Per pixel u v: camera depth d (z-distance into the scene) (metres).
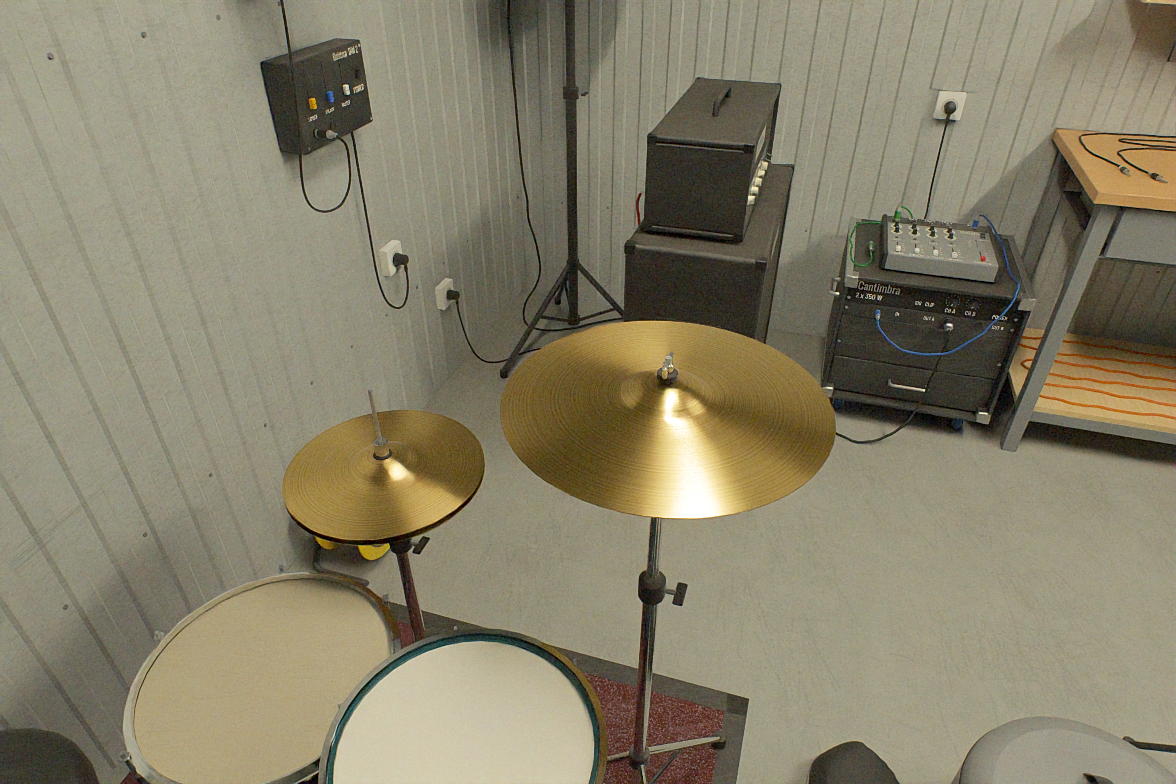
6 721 1.351
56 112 1.249
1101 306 2.742
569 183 2.687
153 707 1.037
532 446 0.838
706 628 1.938
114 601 1.542
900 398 2.563
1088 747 1.300
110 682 1.569
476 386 2.839
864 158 2.702
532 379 0.945
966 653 1.877
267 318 1.837
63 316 1.318
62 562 1.403
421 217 2.470
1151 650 1.885
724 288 1.849
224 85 1.581
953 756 1.659
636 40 2.718
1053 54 2.364
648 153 1.786
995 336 2.348
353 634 1.136
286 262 1.864
